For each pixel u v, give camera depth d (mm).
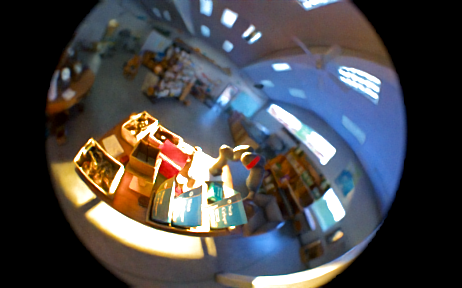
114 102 1114
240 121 4739
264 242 1040
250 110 8386
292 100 5002
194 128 2916
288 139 4695
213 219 445
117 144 456
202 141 2710
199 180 883
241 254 685
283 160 2450
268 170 2463
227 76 6722
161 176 632
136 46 3299
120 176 327
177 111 2913
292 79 3369
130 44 2839
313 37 723
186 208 320
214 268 339
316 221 1323
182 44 4733
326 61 636
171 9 1636
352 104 833
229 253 664
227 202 479
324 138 2869
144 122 773
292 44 1532
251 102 8007
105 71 970
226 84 7050
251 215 514
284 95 5341
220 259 520
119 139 498
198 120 3501
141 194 401
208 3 1302
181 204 354
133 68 1968
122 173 357
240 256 642
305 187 1550
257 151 5767
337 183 1499
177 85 2876
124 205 243
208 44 5189
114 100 1129
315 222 1326
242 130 4179
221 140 3580
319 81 1157
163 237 494
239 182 2388
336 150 2128
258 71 5128
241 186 2303
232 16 1822
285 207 1302
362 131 670
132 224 357
